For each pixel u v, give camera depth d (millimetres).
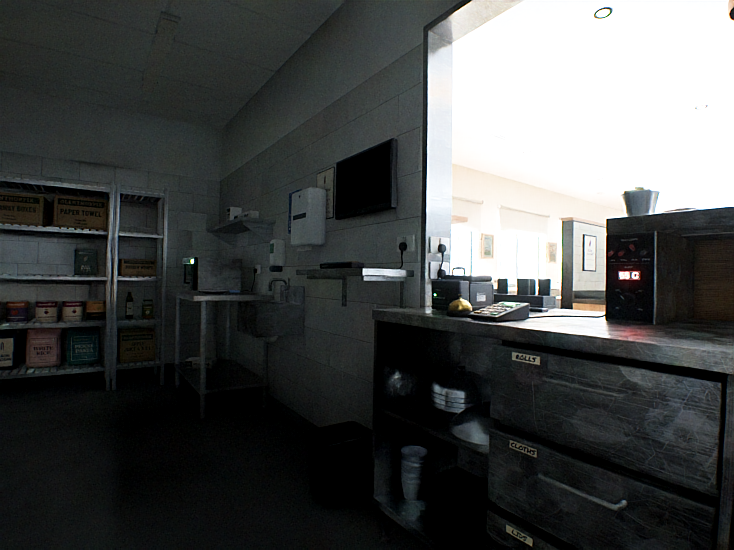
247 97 3649
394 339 1593
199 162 4337
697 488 721
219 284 3322
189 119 4172
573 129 5000
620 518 813
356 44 2215
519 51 3312
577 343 898
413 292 1787
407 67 1851
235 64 3063
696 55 3200
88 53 2867
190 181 4284
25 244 3451
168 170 4154
